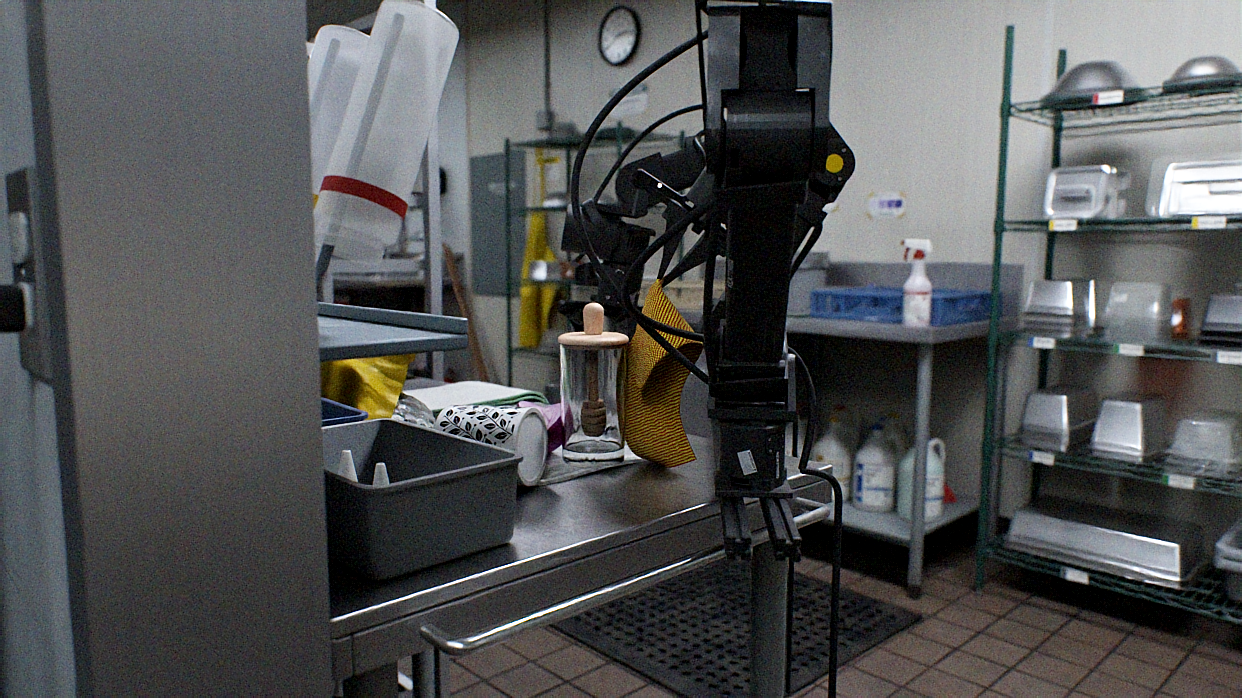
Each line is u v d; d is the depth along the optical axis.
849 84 3.553
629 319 1.198
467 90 5.564
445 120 5.790
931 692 2.206
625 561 0.747
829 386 3.740
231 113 0.455
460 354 5.886
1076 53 2.916
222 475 0.469
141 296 0.433
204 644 0.470
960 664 2.357
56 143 0.402
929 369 2.701
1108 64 2.536
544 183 5.069
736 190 0.609
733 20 0.595
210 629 0.472
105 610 0.434
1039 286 2.669
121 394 0.431
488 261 5.542
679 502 0.824
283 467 0.492
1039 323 2.669
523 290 5.048
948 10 3.225
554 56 4.911
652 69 0.779
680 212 0.861
